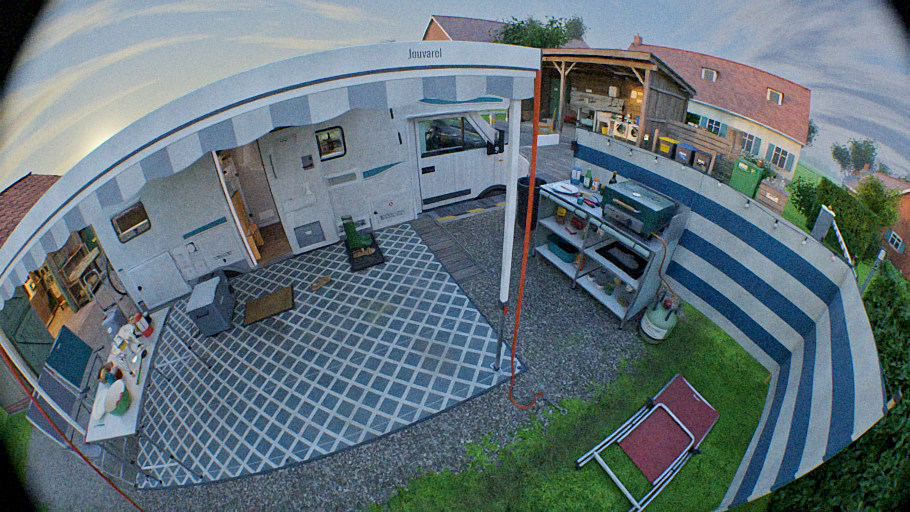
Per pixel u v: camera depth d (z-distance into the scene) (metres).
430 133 4.808
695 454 1.136
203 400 1.482
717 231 1.733
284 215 2.795
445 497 1.219
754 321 1.525
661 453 1.238
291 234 2.951
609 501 1.109
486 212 3.861
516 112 0.937
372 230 3.553
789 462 0.503
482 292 2.574
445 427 1.577
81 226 0.294
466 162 3.830
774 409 0.993
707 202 1.747
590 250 2.293
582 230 2.564
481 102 3.295
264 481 1.134
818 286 0.957
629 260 2.116
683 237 2.051
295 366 1.882
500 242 3.242
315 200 2.839
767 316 1.404
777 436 0.749
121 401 0.615
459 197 4.089
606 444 1.379
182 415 1.316
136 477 0.699
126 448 0.832
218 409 1.458
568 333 2.156
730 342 1.867
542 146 7.136
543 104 11.195
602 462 1.266
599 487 1.191
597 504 1.108
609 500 1.114
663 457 1.217
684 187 1.901
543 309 2.382
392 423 1.584
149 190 1.724
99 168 0.290
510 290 2.588
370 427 1.551
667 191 2.063
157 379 1.494
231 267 2.735
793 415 0.714
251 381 1.717
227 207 2.418
